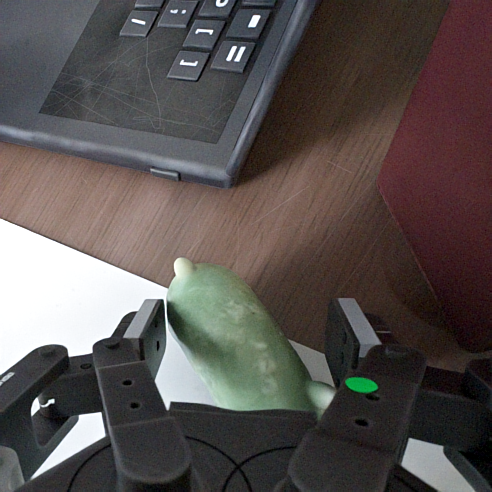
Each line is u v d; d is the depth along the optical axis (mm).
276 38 208
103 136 224
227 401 142
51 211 242
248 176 209
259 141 212
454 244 144
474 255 135
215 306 141
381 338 120
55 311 220
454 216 139
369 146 194
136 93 226
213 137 202
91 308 214
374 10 213
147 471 65
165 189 222
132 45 237
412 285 172
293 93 214
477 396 91
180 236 211
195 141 205
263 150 210
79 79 242
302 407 131
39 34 265
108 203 231
